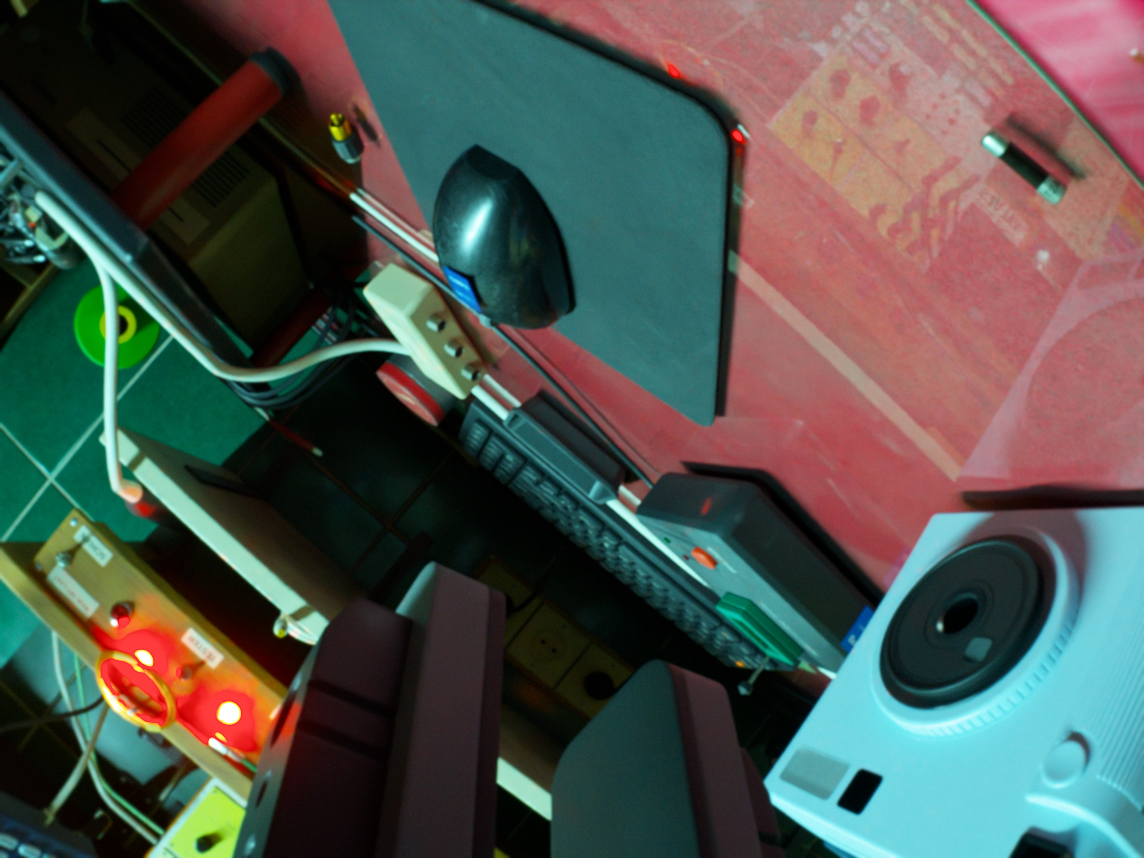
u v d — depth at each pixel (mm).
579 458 572
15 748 949
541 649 1101
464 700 59
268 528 842
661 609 820
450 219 323
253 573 610
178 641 633
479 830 50
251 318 747
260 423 1099
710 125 215
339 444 1118
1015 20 131
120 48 556
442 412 707
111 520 1033
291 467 1099
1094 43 123
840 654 433
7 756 913
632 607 1172
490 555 1114
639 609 1174
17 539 997
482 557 1138
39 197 397
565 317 410
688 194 250
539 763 761
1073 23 123
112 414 555
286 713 65
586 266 344
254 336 793
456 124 315
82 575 623
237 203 561
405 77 310
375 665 62
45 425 1029
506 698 1115
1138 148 133
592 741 82
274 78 398
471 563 1133
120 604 627
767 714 1190
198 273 572
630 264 315
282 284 757
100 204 341
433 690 58
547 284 351
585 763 81
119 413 1056
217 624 979
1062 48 129
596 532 740
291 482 1097
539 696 1125
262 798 54
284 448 1101
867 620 437
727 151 221
